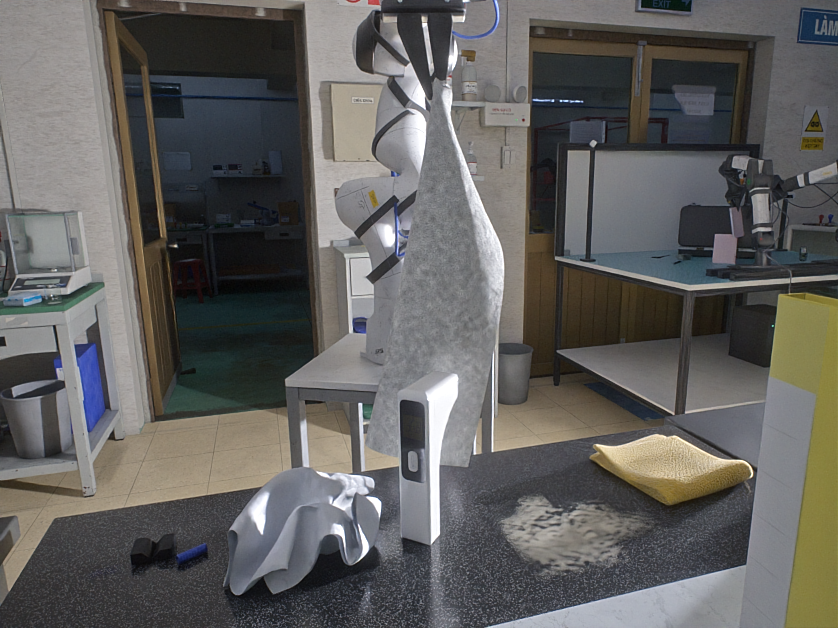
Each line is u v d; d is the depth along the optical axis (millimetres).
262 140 7208
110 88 2678
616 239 3462
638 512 689
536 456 836
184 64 4934
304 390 1137
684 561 598
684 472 754
